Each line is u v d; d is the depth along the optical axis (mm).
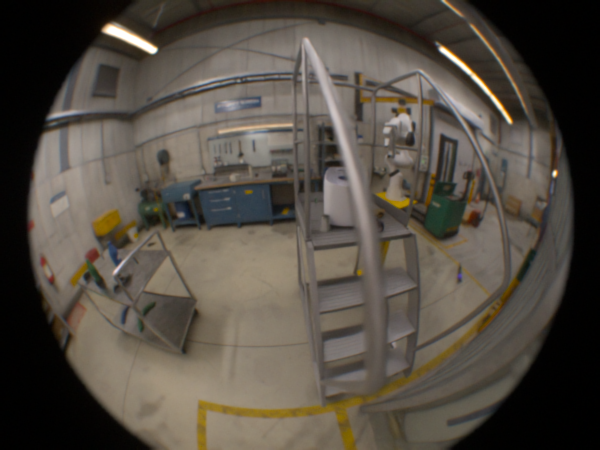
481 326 733
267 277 1861
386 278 825
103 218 1434
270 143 3071
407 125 862
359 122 3084
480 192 4742
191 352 903
